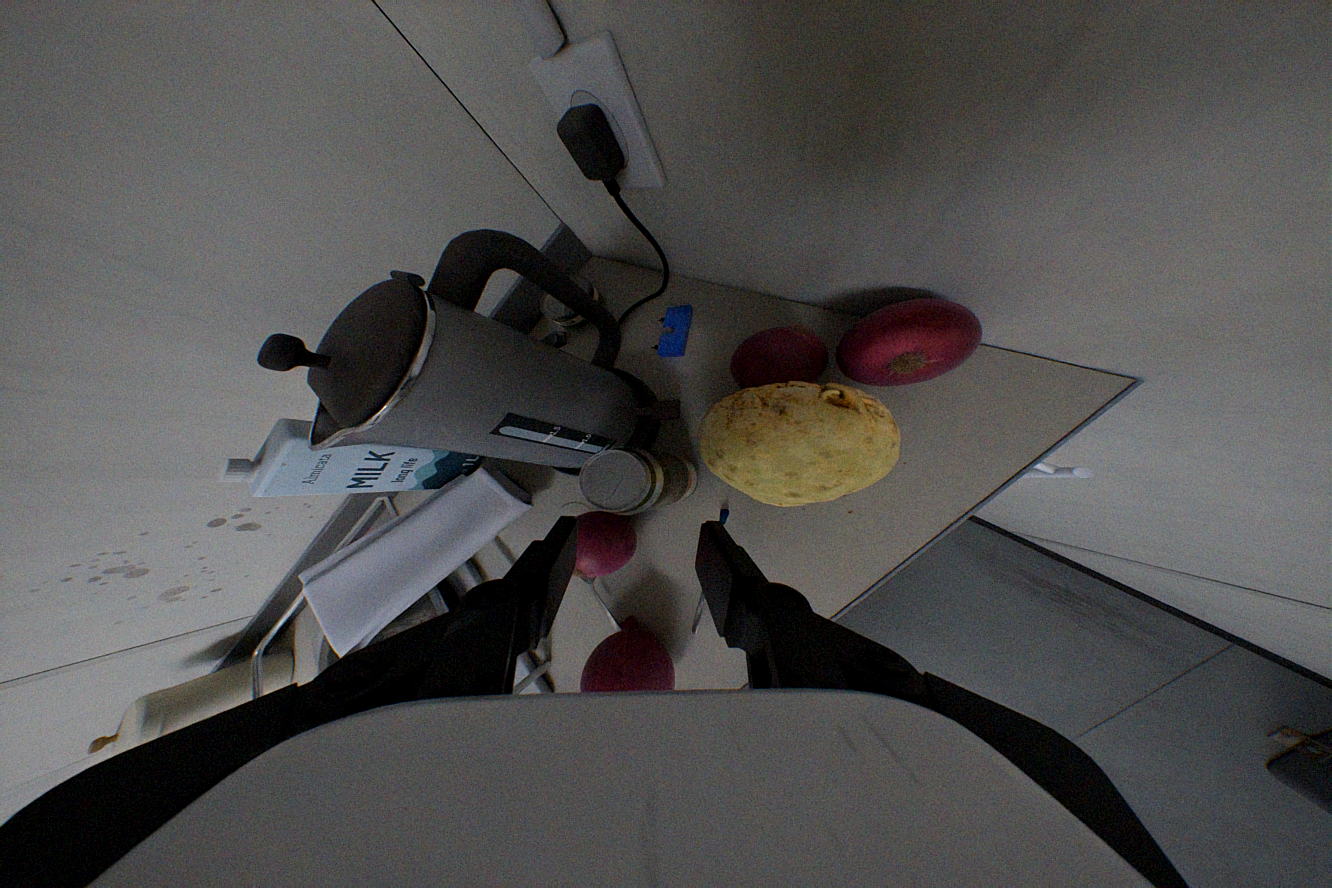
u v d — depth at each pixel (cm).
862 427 13.3
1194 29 7.4
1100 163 10.2
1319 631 35.3
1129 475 25.9
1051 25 8.3
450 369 13.5
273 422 32.7
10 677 33.8
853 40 10.5
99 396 24.1
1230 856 53.5
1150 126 9.0
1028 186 11.7
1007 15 8.5
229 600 44.9
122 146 18.1
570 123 18.0
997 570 74.7
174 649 44.8
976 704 5.1
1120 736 61.4
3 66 15.0
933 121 11.4
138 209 19.8
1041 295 15.4
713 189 20.0
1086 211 11.5
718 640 22.9
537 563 7.3
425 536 29.3
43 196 17.7
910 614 79.8
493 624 5.4
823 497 14.8
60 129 16.8
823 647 5.4
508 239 15.8
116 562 32.6
